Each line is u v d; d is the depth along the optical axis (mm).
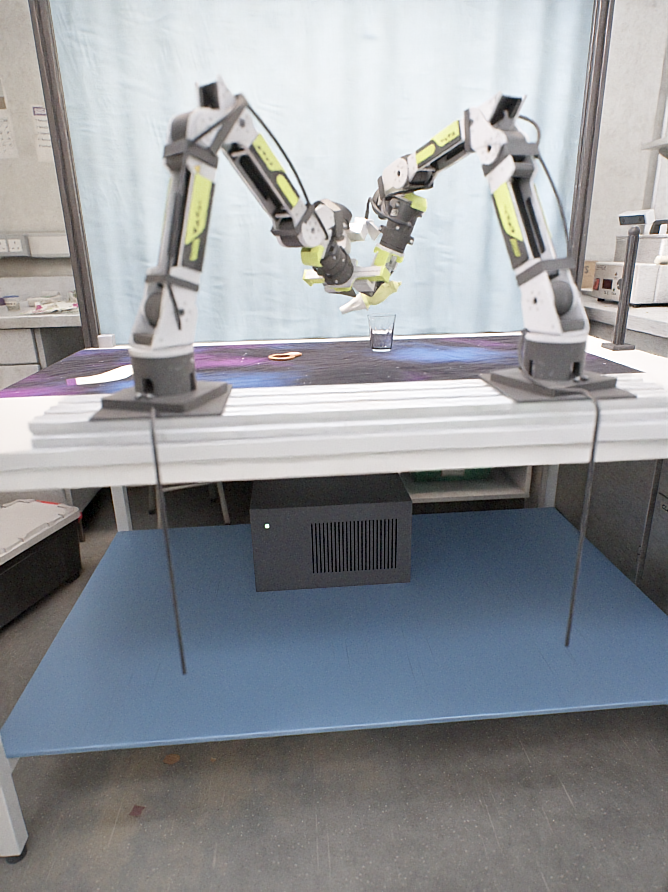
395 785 1234
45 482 849
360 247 1721
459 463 894
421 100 1597
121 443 841
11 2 2204
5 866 1088
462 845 1107
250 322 1762
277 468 872
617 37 2378
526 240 907
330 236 1062
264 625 1394
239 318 1746
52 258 2513
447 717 1111
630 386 943
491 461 897
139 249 1665
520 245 911
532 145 922
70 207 1572
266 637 1351
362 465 882
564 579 1556
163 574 1623
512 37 1572
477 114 936
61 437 831
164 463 855
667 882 1036
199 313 1736
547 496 1970
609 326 1756
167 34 1496
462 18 1544
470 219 1709
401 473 2550
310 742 1346
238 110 846
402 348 1573
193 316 869
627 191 2580
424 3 1524
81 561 2158
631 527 1683
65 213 1568
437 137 1022
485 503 2362
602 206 2594
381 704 1145
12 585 1750
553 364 893
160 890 1041
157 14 1487
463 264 1750
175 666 1263
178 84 1532
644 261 1788
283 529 1473
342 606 1461
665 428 892
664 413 897
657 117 2493
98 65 1508
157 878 1061
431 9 1527
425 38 1549
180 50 1509
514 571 1599
